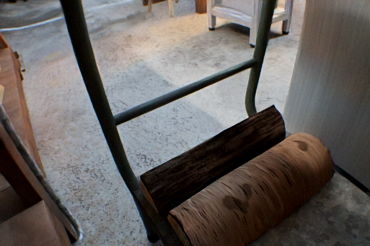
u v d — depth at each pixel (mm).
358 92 547
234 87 1135
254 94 604
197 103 1063
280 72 1210
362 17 452
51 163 858
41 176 501
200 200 410
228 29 1598
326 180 483
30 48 1645
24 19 2220
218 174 496
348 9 467
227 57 1333
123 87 1170
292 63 1268
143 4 2047
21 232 457
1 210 491
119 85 1184
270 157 465
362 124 575
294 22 1677
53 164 855
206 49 1408
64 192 772
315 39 576
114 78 1231
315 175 461
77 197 758
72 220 624
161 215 456
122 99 1104
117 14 1942
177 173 453
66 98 1132
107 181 796
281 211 429
